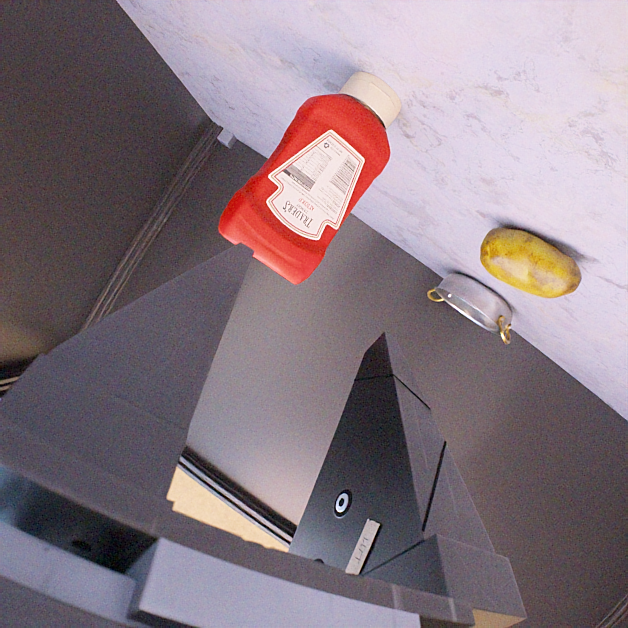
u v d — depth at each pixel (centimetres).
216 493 83.4
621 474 76.2
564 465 77.9
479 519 8.8
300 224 29.2
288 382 84.3
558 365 77.9
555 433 78.1
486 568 7.2
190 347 7.6
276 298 84.4
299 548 10.8
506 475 79.4
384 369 12.3
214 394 86.2
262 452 85.2
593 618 76.8
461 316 80.2
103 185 65.4
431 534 7.6
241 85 48.7
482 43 18.0
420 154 35.7
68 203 60.3
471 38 18.2
